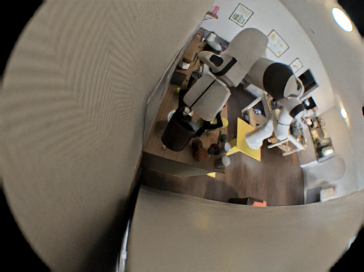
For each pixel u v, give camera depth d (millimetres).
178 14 139
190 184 1518
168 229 110
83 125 56
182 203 410
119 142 157
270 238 77
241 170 1973
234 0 1325
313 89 2481
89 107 58
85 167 68
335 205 84
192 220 174
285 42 1746
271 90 227
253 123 2306
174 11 113
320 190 2274
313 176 2855
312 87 2520
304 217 115
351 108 839
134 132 256
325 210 94
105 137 100
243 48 209
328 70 1376
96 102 64
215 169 739
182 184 1476
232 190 1733
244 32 199
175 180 1462
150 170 1386
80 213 56
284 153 2871
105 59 53
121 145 173
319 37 749
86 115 57
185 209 283
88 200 75
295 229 78
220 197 1604
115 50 58
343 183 1306
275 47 2005
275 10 1158
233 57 215
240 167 1990
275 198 2090
